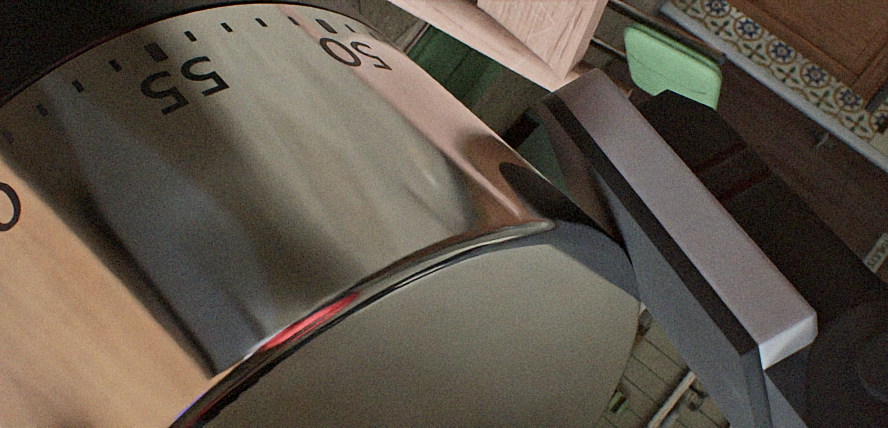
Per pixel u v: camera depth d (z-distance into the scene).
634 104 4.644
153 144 0.080
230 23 0.092
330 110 0.085
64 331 0.073
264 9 0.096
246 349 0.068
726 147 0.090
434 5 0.589
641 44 1.458
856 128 4.656
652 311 0.101
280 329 0.068
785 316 0.074
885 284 0.077
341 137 0.082
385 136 0.084
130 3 0.092
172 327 0.070
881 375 0.066
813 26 3.225
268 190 0.076
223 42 0.089
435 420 0.090
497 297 0.082
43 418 0.072
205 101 0.083
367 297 0.070
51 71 0.087
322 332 0.069
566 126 0.092
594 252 0.089
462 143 0.088
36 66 0.088
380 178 0.079
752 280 0.076
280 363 0.068
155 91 0.084
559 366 0.100
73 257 0.076
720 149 0.090
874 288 0.077
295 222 0.074
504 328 0.087
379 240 0.073
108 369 0.070
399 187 0.078
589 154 0.089
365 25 0.107
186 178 0.078
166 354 0.069
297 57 0.090
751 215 0.085
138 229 0.075
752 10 3.353
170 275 0.072
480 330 0.084
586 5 0.530
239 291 0.071
